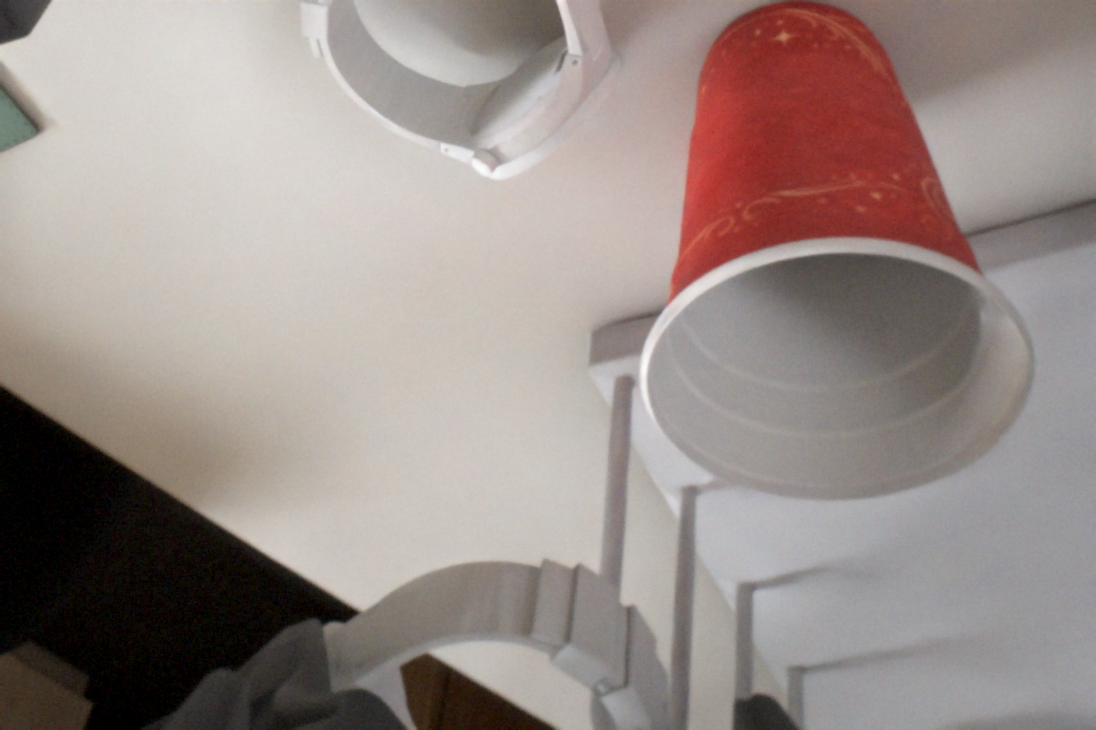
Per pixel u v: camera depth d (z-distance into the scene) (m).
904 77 0.351
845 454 0.296
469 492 0.490
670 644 0.521
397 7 0.374
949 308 0.294
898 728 0.493
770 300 0.330
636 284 0.414
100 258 0.459
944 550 0.429
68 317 0.481
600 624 0.268
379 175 0.411
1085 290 0.357
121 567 1.950
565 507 0.484
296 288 0.447
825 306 0.326
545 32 0.368
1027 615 0.439
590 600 0.274
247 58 0.396
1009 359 0.266
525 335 0.437
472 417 0.466
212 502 0.529
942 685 0.472
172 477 0.525
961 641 0.455
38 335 0.491
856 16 0.344
